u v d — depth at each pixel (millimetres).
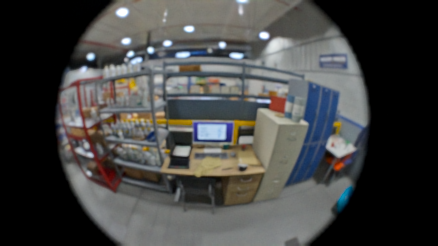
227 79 5880
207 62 1598
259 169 1299
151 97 1153
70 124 1004
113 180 1496
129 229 854
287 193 1586
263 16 4489
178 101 1777
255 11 4210
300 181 1714
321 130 1350
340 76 1769
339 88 1889
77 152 1158
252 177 1305
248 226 1133
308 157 1509
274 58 5543
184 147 1735
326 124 1320
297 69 3799
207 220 1260
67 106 3876
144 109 1204
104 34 4383
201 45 8484
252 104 1828
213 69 10337
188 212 1369
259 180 1333
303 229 837
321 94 1166
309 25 2315
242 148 1744
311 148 1448
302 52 3242
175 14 4822
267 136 1352
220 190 1820
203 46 8561
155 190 1676
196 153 1578
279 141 1171
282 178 1386
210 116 1868
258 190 1437
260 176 1308
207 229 1118
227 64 1613
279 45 4688
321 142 1428
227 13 4802
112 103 1314
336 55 1705
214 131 1611
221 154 1574
